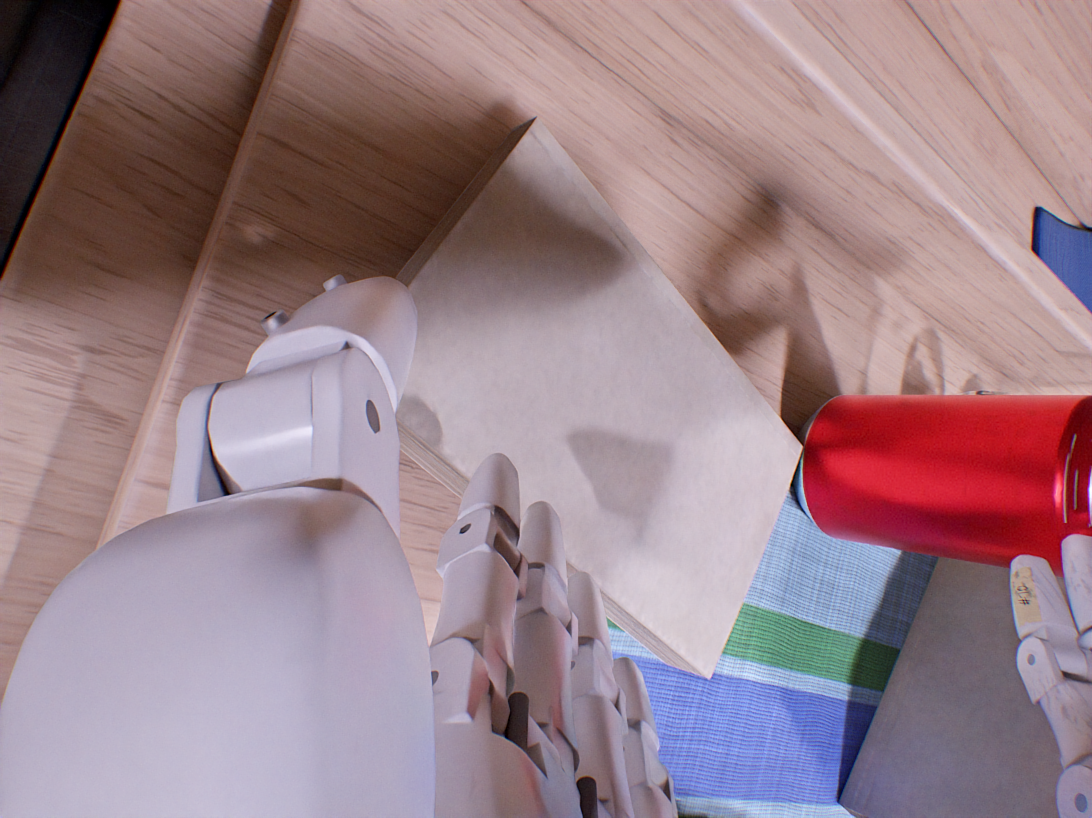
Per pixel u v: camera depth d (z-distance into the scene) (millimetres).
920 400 304
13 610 187
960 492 271
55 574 192
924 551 301
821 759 356
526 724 107
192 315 194
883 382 388
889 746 366
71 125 193
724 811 316
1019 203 520
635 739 162
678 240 297
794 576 341
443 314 210
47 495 190
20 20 508
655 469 260
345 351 62
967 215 310
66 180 192
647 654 288
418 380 205
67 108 575
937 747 352
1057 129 492
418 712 51
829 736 360
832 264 359
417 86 230
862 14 403
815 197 321
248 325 202
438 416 208
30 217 189
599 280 248
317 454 56
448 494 238
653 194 289
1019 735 333
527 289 228
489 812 84
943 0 419
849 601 368
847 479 307
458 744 92
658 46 253
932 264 352
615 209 278
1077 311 381
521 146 230
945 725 356
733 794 319
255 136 203
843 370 366
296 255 209
